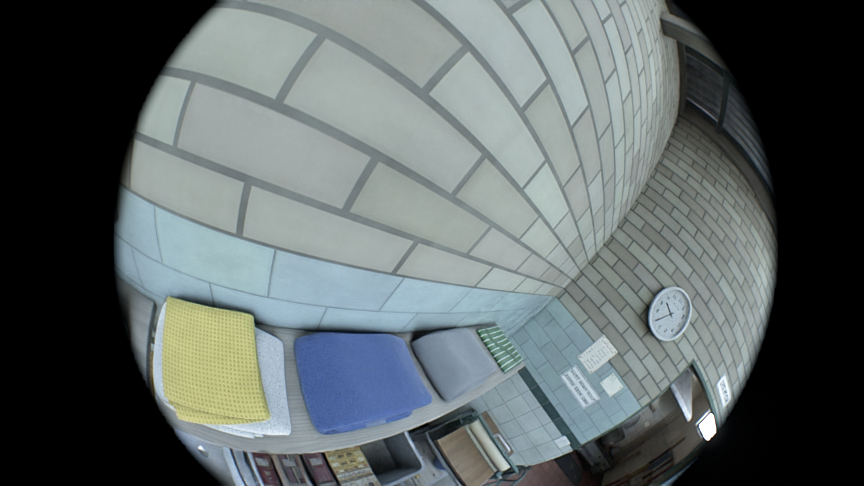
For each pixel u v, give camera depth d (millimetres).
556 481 1128
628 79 240
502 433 1011
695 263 535
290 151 138
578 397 813
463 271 398
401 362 328
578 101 240
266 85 87
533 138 257
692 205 582
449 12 107
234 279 169
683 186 635
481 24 124
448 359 400
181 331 72
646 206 835
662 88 320
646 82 267
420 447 1096
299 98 113
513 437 948
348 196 197
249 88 79
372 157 183
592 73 207
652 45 163
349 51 106
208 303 154
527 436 893
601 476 1070
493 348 603
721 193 377
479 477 603
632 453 1064
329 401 188
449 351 419
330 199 189
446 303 458
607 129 322
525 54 162
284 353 229
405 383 293
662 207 752
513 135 240
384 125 168
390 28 104
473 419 931
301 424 156
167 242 76
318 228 201
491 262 428
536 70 182
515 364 595
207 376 74
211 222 119
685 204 624
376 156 185
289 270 212
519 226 389
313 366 220
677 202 671
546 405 923
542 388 989
